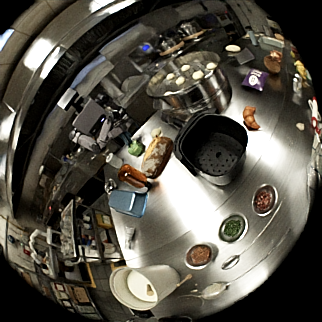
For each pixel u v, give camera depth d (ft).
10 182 4.287
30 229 7.150
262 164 0.992
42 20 1.637
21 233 5.286
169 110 2.087
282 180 0.658
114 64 6.785
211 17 4.237
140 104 5.722
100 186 8.146
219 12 3.495
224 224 0.963
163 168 2.067
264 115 1.182
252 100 1.440
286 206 0.447
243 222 0.797
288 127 0.756
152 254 1.282
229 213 1.031
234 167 0.901
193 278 0.713
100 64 6.460
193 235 1.160
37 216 8.887
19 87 3.404
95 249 3.110
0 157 4.127
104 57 6.287
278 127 0.924
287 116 0.791
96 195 7.879
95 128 3.611
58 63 4.597
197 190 1.499
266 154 0.991
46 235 4.589
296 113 0.607
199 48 5.084
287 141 0.740
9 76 2.775
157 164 1.989
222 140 1.471
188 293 0.536
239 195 1.061
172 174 1.915
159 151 2.001
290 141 0.690
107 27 4.666
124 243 1.661
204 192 1.416
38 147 7.318
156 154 1.984
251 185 1.000
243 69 1.828
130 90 5.639
